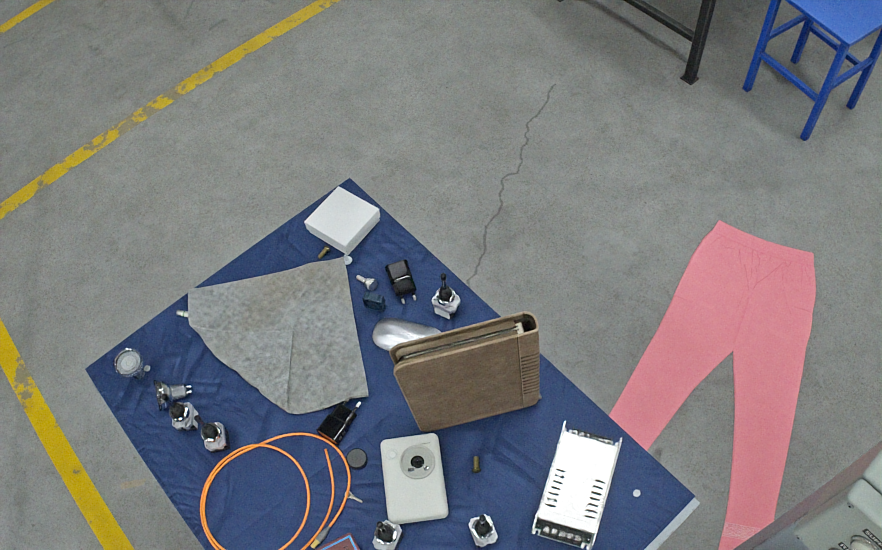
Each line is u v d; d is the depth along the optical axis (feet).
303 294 4.013
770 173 7.626
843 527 1.677
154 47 9.299
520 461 3.478
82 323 7.146
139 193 7.987
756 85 8.317
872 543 1.600
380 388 3.719
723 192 7.527
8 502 6.171
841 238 7.146
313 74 8.782
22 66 9.377
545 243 7.322
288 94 8.630
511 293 7.050
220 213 7.761
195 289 4.069
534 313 6.924
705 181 7.614
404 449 3.421
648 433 6.230
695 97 8.252
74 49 9.448
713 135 7.940
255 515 3.404
